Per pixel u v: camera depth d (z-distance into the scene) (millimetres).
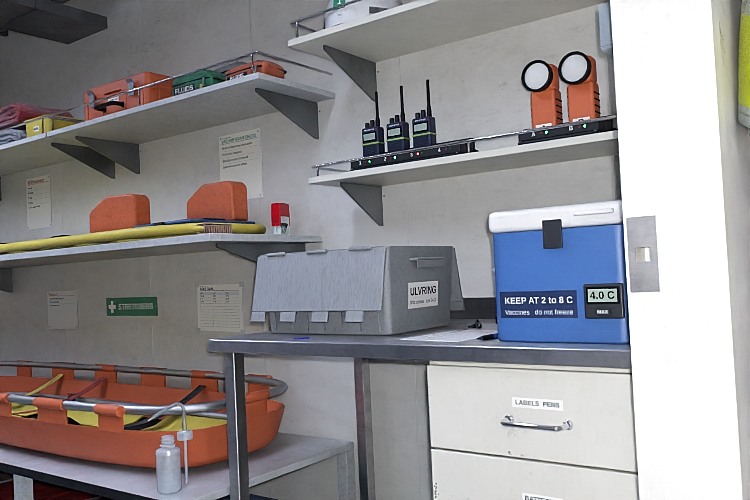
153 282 2837
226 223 2174
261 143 2482
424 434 2092
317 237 2299
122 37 2954
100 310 3050
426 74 2086
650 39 940
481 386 1324
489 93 1966
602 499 1192
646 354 943
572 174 1828
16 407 2906
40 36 3074
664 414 930
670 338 926
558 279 1286
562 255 1282
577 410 1217
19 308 3444
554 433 1241
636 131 950
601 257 1240
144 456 1930
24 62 3412
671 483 925
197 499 1733
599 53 1787
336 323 1676
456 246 2028
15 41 3461
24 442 2224
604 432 1190
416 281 1675
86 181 3109
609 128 1660
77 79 3148
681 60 917
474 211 1994
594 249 1248
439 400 1377
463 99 2014
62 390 3038
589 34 1801
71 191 3178
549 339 1296
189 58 2706
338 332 1674
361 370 2152
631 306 955
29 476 2072
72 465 2101
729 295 885
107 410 1915
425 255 1705
